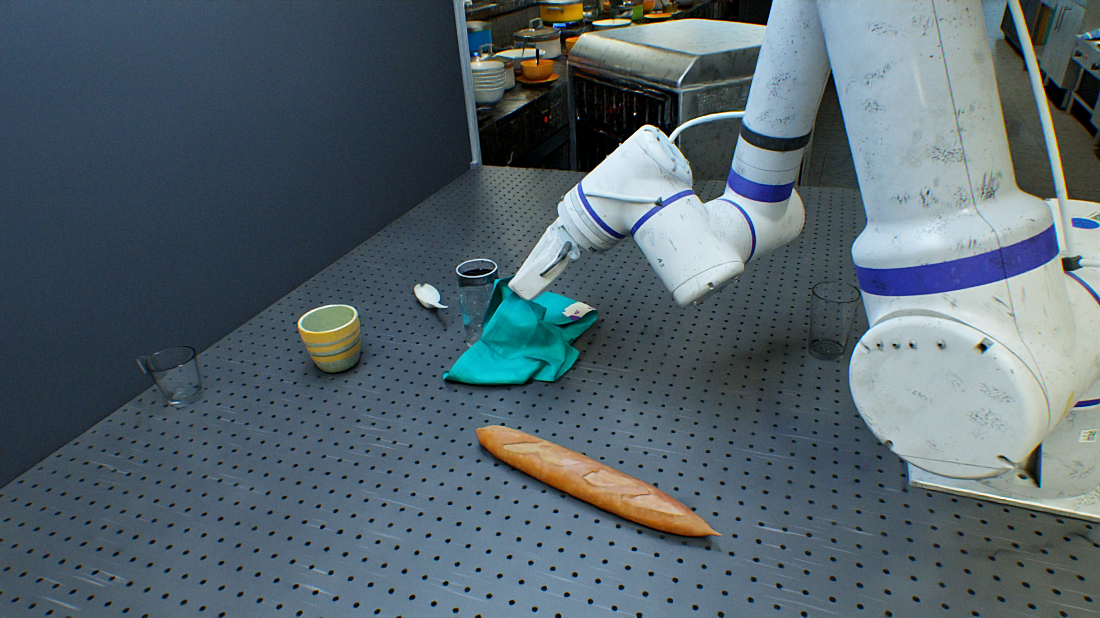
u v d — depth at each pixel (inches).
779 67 31.33
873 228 24.32
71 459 35.97
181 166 41.35
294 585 28.19
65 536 31.24
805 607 26.07
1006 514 29.56
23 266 33.83
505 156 94.84
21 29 32.49
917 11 20.94
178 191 41.37
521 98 101.84
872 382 25.00
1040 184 143.54
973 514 29.63
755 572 27.55
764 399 37.25
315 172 52.38
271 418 38.03
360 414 37.92
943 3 20.85
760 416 36.02
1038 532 28.73
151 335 40.91
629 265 52.58
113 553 30.20
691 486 31.84
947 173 21.83
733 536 29.38
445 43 67.63
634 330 44.20
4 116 32.27
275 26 46.87
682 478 32.32
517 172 73.91
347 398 39.29
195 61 41.36
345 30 53.58
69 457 36.05
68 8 34.31
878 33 21.56
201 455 35.60
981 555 27.78
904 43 21.27
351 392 39.79
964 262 21.66
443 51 67.46
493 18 139.32
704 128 87.47
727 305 46.42
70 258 35.89
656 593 26.91
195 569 29.17
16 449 34.67
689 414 36.45
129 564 29.61
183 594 28.09
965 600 26.05
